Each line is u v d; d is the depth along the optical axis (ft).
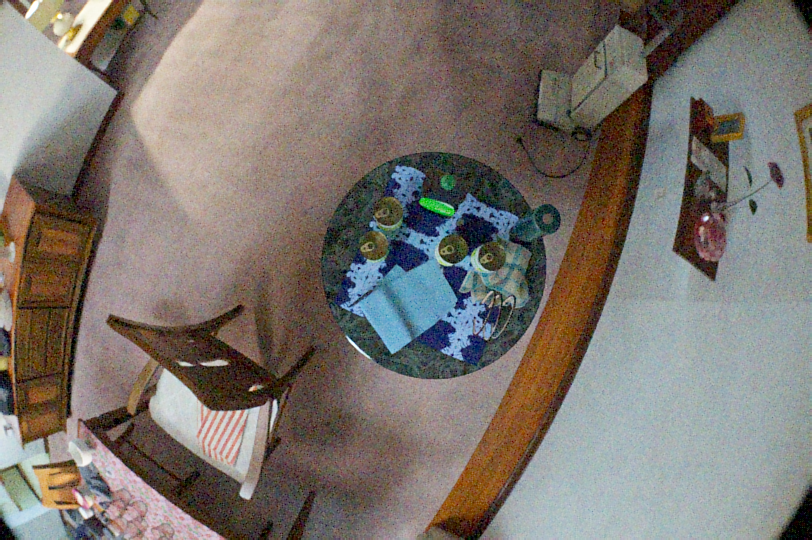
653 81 5.679
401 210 3.324
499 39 6.114
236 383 3.515
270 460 5.606
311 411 5.675
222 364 4.196
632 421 3.532
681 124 4.530
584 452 4.149
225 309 5.777
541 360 5.775
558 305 5.834
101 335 5.721
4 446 3.023
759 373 1.812
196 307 5.776
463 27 6.127
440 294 3.605
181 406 4.102
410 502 5.564
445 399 5.696
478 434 5.655
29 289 3.789
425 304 3.592
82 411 5.588
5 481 3.289
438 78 6.043
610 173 5.988
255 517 5.509
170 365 2.474
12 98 2.646
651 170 5.342
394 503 5.562
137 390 3.694
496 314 3.609
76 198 5.875
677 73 4.799
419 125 5.981
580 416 4.745
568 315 5.823
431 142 5.961
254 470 3.657
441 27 6.123
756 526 0.690
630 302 4.799
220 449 4.064
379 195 3.692
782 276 1.838
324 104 6.005
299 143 5.958
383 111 5.996
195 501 5.508
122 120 6.020
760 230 2.338
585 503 3.443
